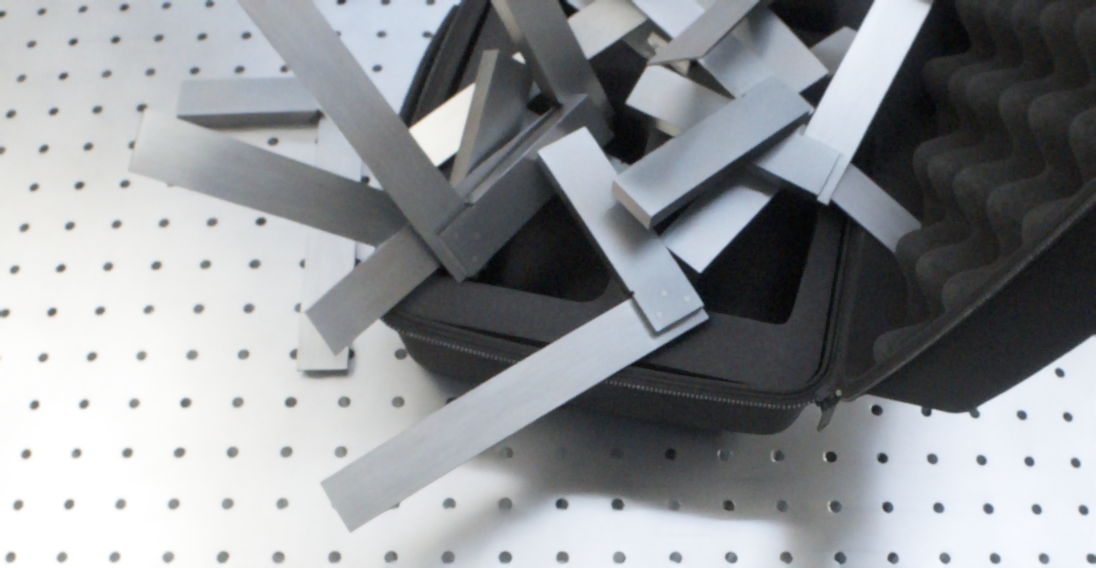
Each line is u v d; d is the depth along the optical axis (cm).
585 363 52.7
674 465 59.0
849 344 54.3
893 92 59.9
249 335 57.8
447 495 56.7
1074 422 63.4
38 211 58.3
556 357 52.5
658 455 59.0
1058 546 60.8
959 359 48.1
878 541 59.3
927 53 61.4
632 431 59.2
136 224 58.9
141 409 55.7
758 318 60.0
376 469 50.2
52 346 56.0
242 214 60.0
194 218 59.5
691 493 58.6
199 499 54.7
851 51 56.7
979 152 52.7
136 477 54.5
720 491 58.9
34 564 52.3
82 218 58.6
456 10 61.0
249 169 46.0
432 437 50.9
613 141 61.3
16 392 54.9
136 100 61.4
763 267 61.0
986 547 60.1
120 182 59.6
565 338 52.6
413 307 53.3
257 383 57.0
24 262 57.2
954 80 54.9
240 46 63.6
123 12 63.4
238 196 45.9
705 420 57.1
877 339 52.4
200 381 56.6
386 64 64.5
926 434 61.7
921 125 59.6
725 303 60.1
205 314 57.8
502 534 56.5
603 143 55.9
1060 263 41.4
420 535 55.8
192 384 56.5
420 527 56.0
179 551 53.7
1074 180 45.7
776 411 55.2
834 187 55.8
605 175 53.5
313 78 46.9
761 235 61.7
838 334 54.9
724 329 54.7
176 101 61.8
